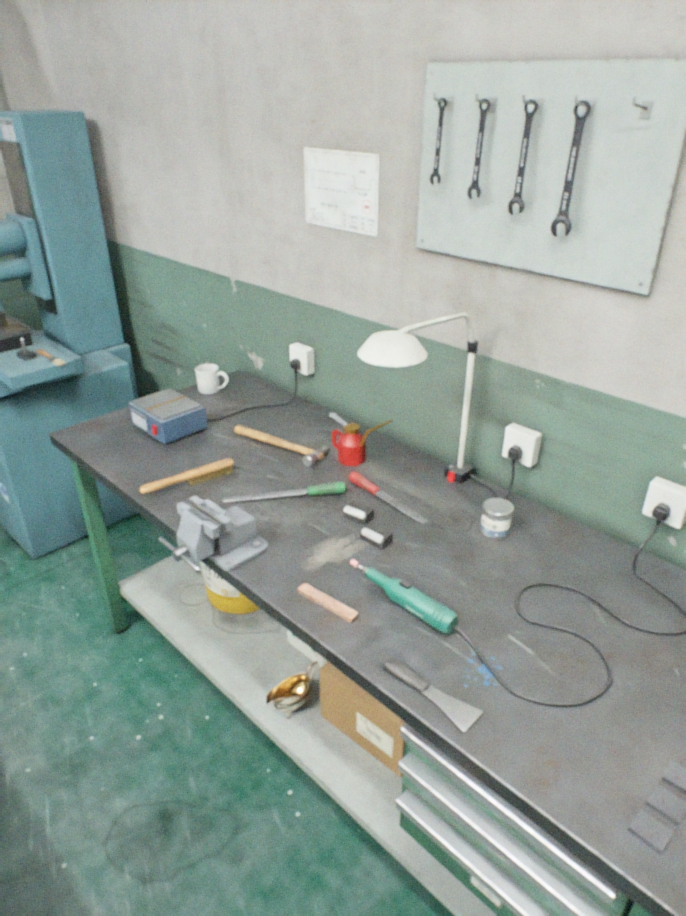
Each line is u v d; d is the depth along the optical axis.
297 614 1.385
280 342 2.325
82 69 2.614
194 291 2.606
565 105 1.337
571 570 1.509
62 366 2.451
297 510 1.719
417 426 1.989
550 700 1.193
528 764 1.081
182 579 2.470
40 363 2.446
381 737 1.754
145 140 2.477
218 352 2.640
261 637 2.213
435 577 1.488
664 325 1.368
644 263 1.337
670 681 1.230
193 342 2.752
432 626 1.342
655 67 1.200
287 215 2.066
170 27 2.145
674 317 1.348
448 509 1.723
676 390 1.398
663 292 1.346
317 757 1.821
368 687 1.245
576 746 1.110
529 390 1.660
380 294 1.905
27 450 2.679
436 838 1.267
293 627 1.375
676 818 0.991
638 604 1.411
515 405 1.707
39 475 2.755
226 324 2.528
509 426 1.713
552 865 1.095
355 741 1.857
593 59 1.284
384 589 1.420
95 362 2.858
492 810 1.102
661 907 0.899
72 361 2.472
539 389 1.638
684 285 1.312
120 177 2.700
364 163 1.774
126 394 2.910
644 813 0.998
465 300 1.701
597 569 1.512
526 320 1.595
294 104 1.880
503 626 1.355
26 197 2.596
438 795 1.209
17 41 2.914
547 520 1.681
